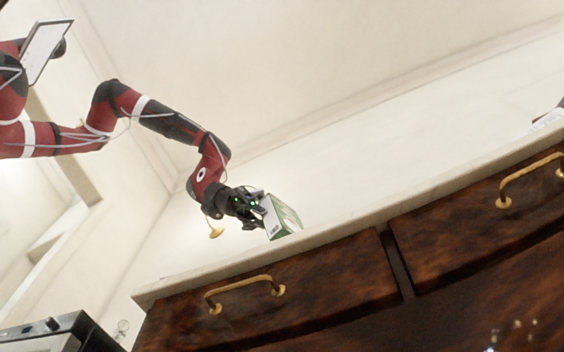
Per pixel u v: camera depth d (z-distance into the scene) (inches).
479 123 58.63
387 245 18.54
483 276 12.61
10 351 21.10
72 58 81.42
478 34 88.14
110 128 38.10
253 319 17.12
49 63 71.50
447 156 54.85
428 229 16.88
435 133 63.72
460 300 12.27
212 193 36.13
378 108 90.57
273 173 84.59
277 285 17.99
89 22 88.70
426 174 53.51
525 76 65.35
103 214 74.21
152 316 21.22
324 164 75.43
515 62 74.60
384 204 19.27
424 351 11.17
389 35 90.37
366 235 18.99
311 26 90.20
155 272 67.22
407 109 80.71
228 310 18.63
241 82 98.03
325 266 18.34
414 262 15.43
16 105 22.46
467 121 61.52
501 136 51.45
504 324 10.23
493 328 10.37
